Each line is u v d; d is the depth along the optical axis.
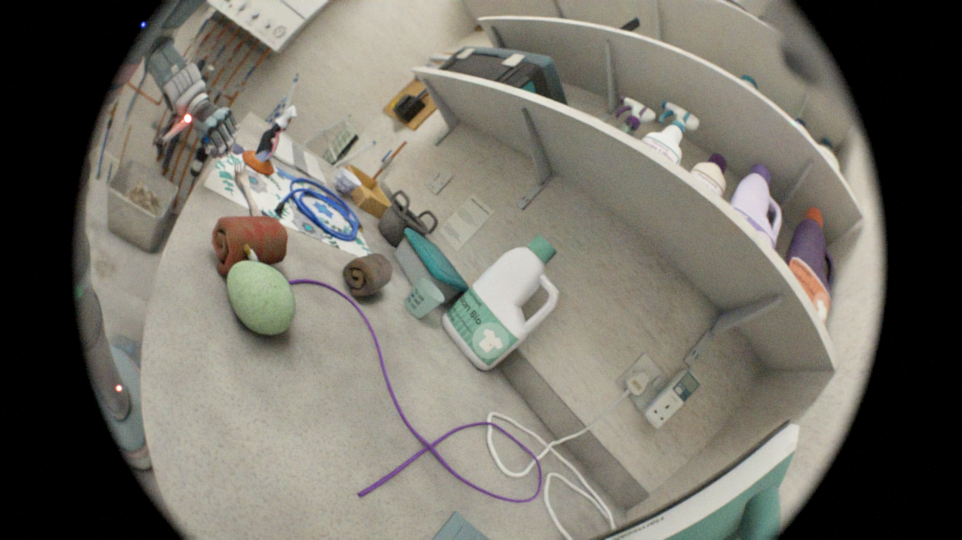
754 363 0.284
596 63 0.523
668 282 0.447
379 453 0.173
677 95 0.392
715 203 0.222
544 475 0.295
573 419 0.436
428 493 0.165
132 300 0.253
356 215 0.616
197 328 0.107
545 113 0.410
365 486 0.132
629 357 0.444
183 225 0.135
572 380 0.483
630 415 0.400
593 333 0.495
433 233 0.775
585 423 0.438
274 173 0.390
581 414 0.449
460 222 0.737
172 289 0.097
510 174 0.713
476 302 0.492
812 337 0.101
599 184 0.479
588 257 0.548
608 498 0.313
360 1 0.730
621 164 0.354
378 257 0.394
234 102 0.679
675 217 0.327
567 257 0.571
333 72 0.956
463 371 0.422
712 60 0.381
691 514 0.065
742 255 0.219
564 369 0.499
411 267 0.588
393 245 0.662
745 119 0.258
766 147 0.245
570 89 0.713
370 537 0.090
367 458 0.159
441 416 0.282
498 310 0.470
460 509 0.165
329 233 0.419
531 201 0.653
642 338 0.443
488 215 0.701
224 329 0.134
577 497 0.278
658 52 0.332
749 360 0.294
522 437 0.361
